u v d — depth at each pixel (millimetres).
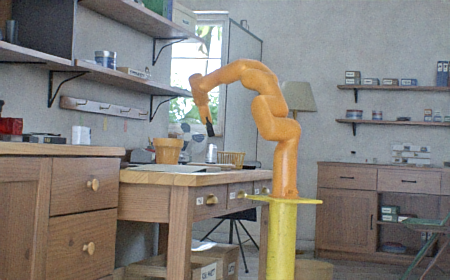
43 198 1985
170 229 2486
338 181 6124
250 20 6868
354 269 5674
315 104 6428
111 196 2395
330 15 6658
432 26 6406
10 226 1855
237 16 6905
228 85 5183
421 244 6032
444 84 6152
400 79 6462
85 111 3121
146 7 3406
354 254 6123
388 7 6517
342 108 6593
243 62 3091
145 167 2670
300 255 6287
